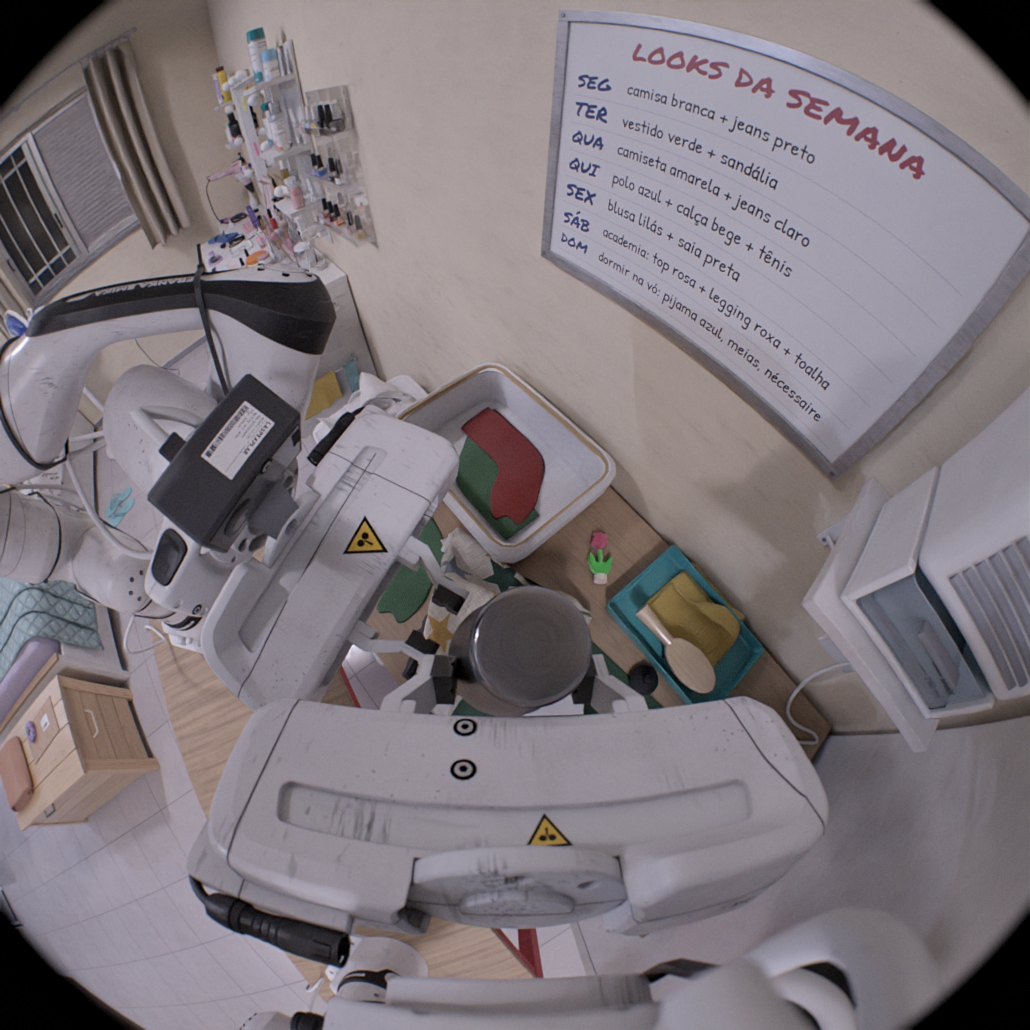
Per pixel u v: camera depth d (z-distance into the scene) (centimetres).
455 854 7.0
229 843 6.5
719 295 31.1
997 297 10.2
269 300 21.6
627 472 63.7
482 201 48.2
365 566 20.9
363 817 8.7
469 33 25.3
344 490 22.5
